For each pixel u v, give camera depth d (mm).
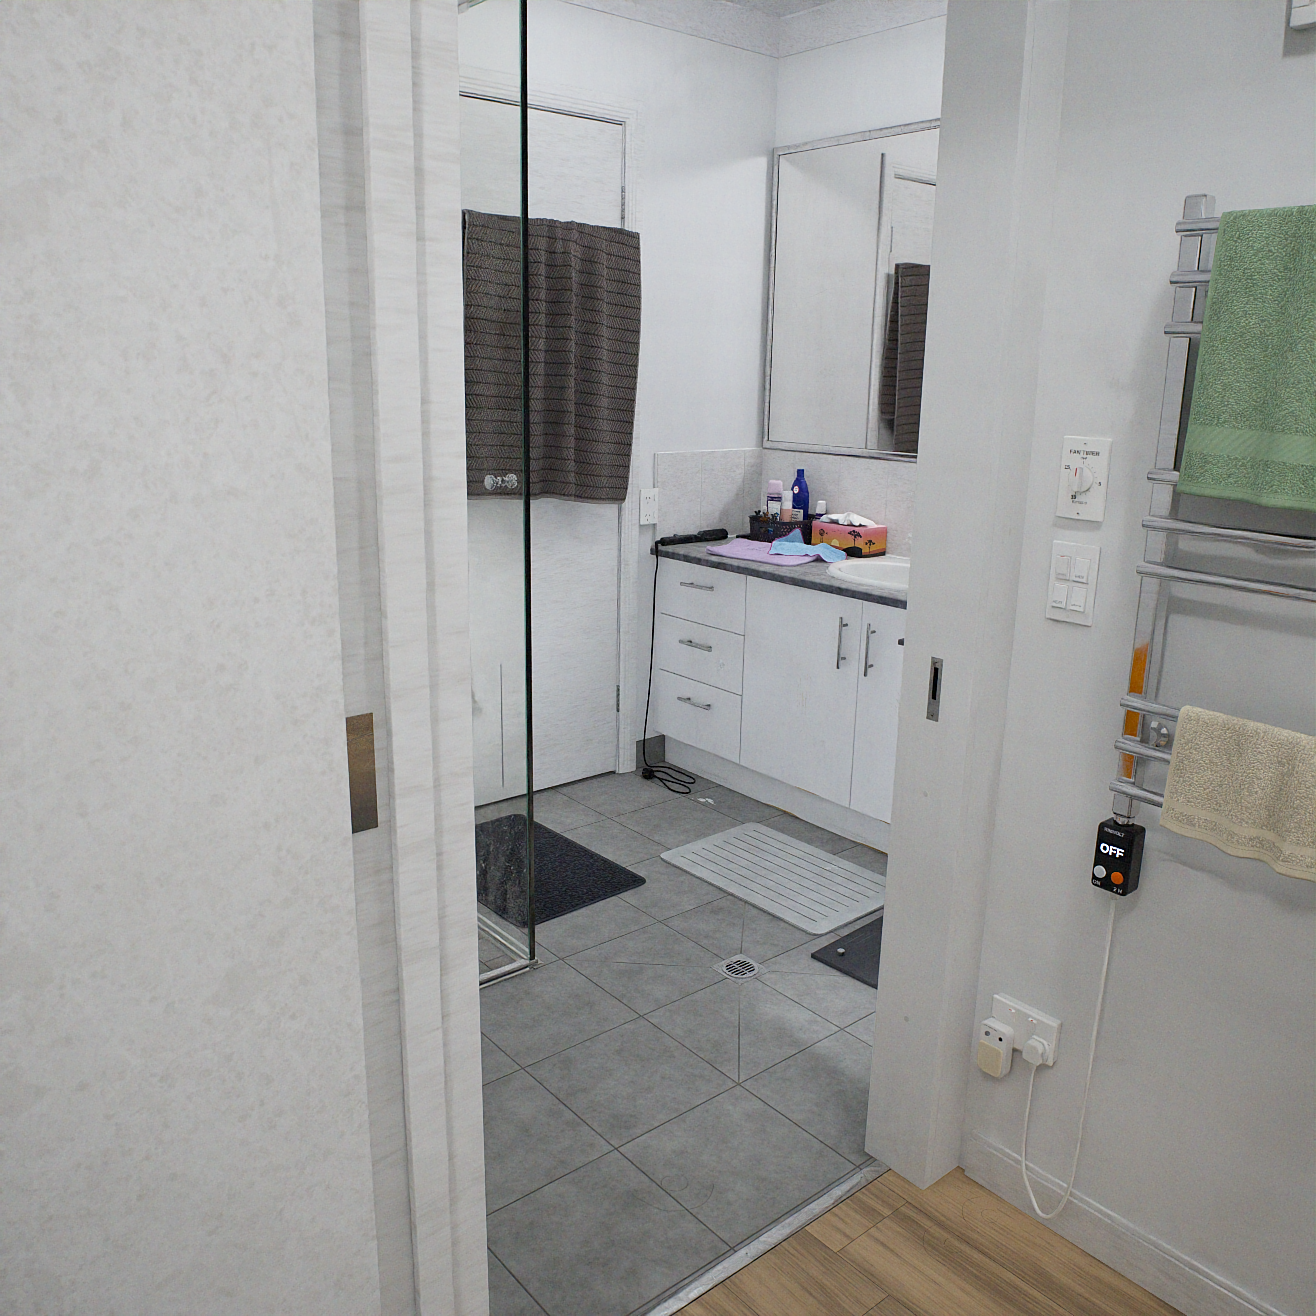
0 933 641
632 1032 2313
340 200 716
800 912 2823
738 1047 2268
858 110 3412
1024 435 1612
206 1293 770
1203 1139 1570
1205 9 1352
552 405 3261
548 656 3517
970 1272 1696
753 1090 2131
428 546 808
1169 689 1520
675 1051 2251
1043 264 1559
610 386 3383
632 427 3453
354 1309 852
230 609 686
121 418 625
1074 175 1516
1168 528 1393
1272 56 1302
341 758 752
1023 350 1569
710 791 3648
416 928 854
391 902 848
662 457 3640
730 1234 1769
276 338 669
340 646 735
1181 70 1386
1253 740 1341
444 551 817
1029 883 1740
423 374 778
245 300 653
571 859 3116
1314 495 1245
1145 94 1425
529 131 3107
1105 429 1537
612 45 3220
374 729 810
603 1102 2088
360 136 716
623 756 3786
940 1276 1688
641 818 3419
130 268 612
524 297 2208
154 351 629
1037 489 1632
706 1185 1877
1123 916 1621
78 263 596
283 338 672
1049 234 1555
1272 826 1341
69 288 596
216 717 694
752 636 3415
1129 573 1541
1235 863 1482
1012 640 1699
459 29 2915
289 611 709
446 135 753
